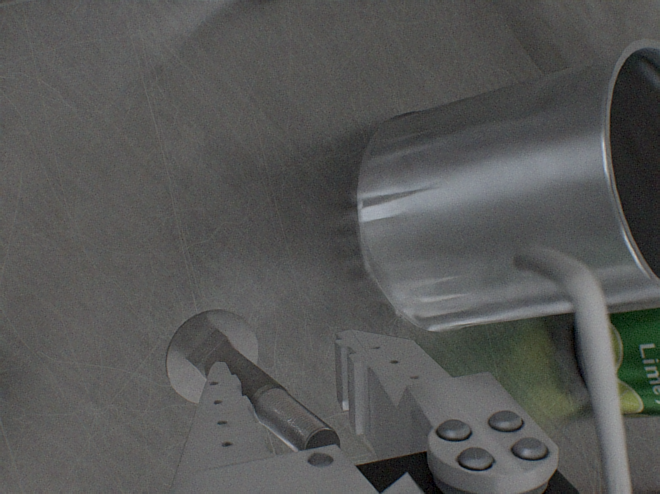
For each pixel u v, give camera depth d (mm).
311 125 410
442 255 403
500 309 411
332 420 395
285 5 409
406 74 457
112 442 326
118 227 339
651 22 559
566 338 516
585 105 368
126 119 348
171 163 359
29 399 309
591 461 515
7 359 306
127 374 334
